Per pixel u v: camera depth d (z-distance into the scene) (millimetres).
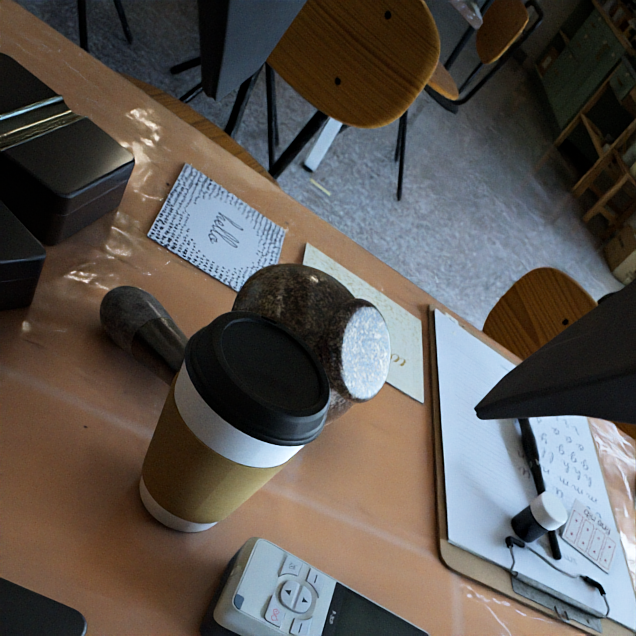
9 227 316
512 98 5732
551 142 5827
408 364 563
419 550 446
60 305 358
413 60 989
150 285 412
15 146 348
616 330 105
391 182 2895
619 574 602
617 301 116
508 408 120
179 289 428
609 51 5621
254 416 257
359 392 378
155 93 1044
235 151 1112
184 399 266
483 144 4265
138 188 455
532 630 481
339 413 402
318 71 1031
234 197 526
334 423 459
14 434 302
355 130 2944
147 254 426
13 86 372
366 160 2842
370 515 432
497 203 3770
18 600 230
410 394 540
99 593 289
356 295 567
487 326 1050
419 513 467
